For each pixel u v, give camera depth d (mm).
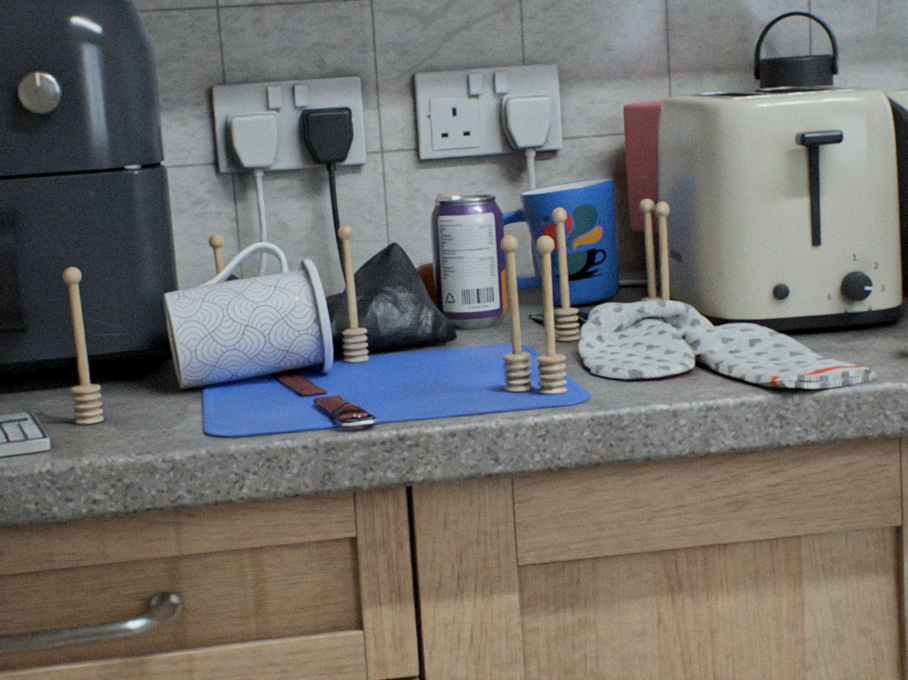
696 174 1383
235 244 1684
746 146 1334
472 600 1176
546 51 1703
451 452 1116
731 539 1199
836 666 1234
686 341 1277
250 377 1323
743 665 1223
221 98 1649
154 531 1134
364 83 1680
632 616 1204
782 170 1334
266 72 1663
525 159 1716
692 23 1721
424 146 1687
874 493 1210
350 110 1656
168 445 1107
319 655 1165
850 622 1231
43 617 1139
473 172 1710
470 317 1494
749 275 1346
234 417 1173
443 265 1495
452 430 1114
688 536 1193
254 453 1096
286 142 1665
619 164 1732
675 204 1461
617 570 1197
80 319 1185
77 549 1128
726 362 1214
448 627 1176
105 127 1306
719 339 1259
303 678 1165
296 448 1099
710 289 1375
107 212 1310
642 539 1188
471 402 1171
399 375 1290
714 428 1142
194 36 1648
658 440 1137
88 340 1322
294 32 1662
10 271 1233
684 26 1721
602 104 1720
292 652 1161
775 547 1213
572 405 1148
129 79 1317
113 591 1144
